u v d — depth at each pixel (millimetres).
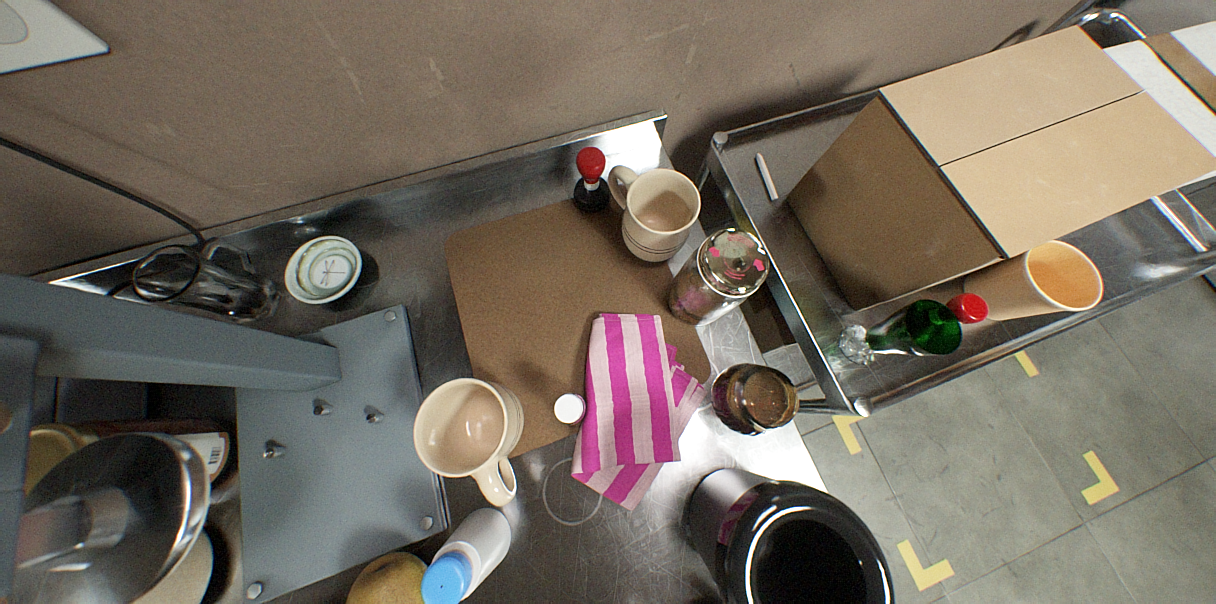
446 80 386
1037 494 1221
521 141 503
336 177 452
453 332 453
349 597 316
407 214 502
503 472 369
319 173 438
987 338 504
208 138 357
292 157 407
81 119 308
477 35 356
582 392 432
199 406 418
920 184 366
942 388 1321
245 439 398
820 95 648
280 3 284
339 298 462
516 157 478
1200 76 433
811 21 485
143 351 237
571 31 384
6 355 173
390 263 479
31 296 195
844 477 1219
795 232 546
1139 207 578
